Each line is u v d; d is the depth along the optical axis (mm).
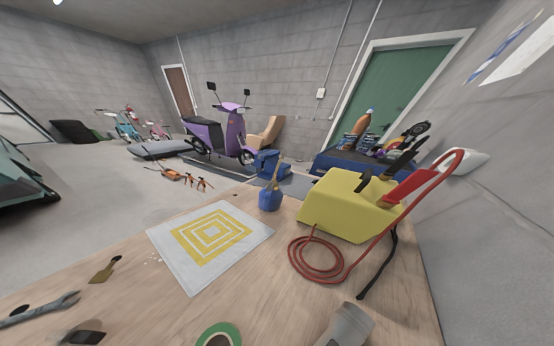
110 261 265
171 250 291
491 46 736
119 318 197
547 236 175
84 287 227
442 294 236
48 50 2758
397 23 1590
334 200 270
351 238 318
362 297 230
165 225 349
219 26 2464
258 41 2327
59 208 1461
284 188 548
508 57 517
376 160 717
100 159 2674
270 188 323
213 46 2729
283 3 1865
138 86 3955
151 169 2384
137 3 2054
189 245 304
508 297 173
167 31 2816
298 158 3437
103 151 3079
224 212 404
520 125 303
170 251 289
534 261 172
